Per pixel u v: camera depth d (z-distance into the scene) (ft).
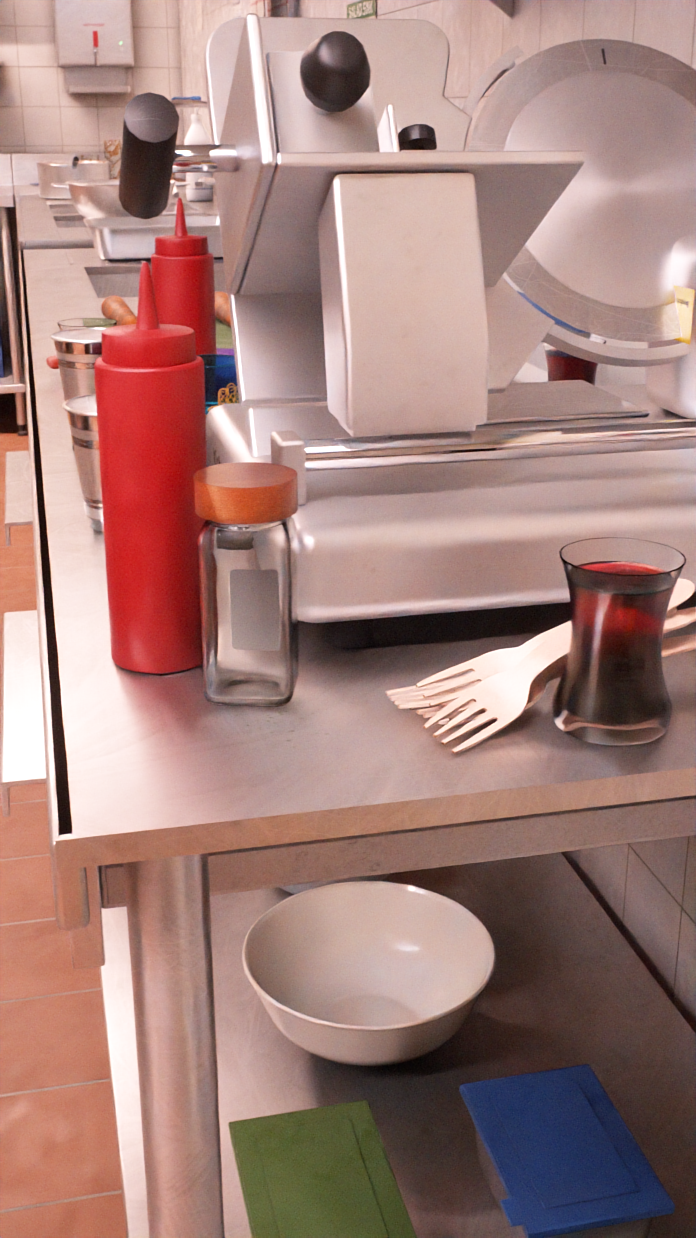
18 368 16.975
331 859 2.599
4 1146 5.407
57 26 17.381
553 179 2.458
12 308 16.714
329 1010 5.136
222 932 5.660
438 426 2.418
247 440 2.866
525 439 2.527
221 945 5.572
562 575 2.447
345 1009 5.142
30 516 4.392
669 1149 4.474
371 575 2.361
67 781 1.975
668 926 5.370
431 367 2.378
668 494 2.524
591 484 2.592
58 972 6.501
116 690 2.286
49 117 18.101
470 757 2.048
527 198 2.522
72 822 1.861
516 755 2.054
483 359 2.395
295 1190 3.947
